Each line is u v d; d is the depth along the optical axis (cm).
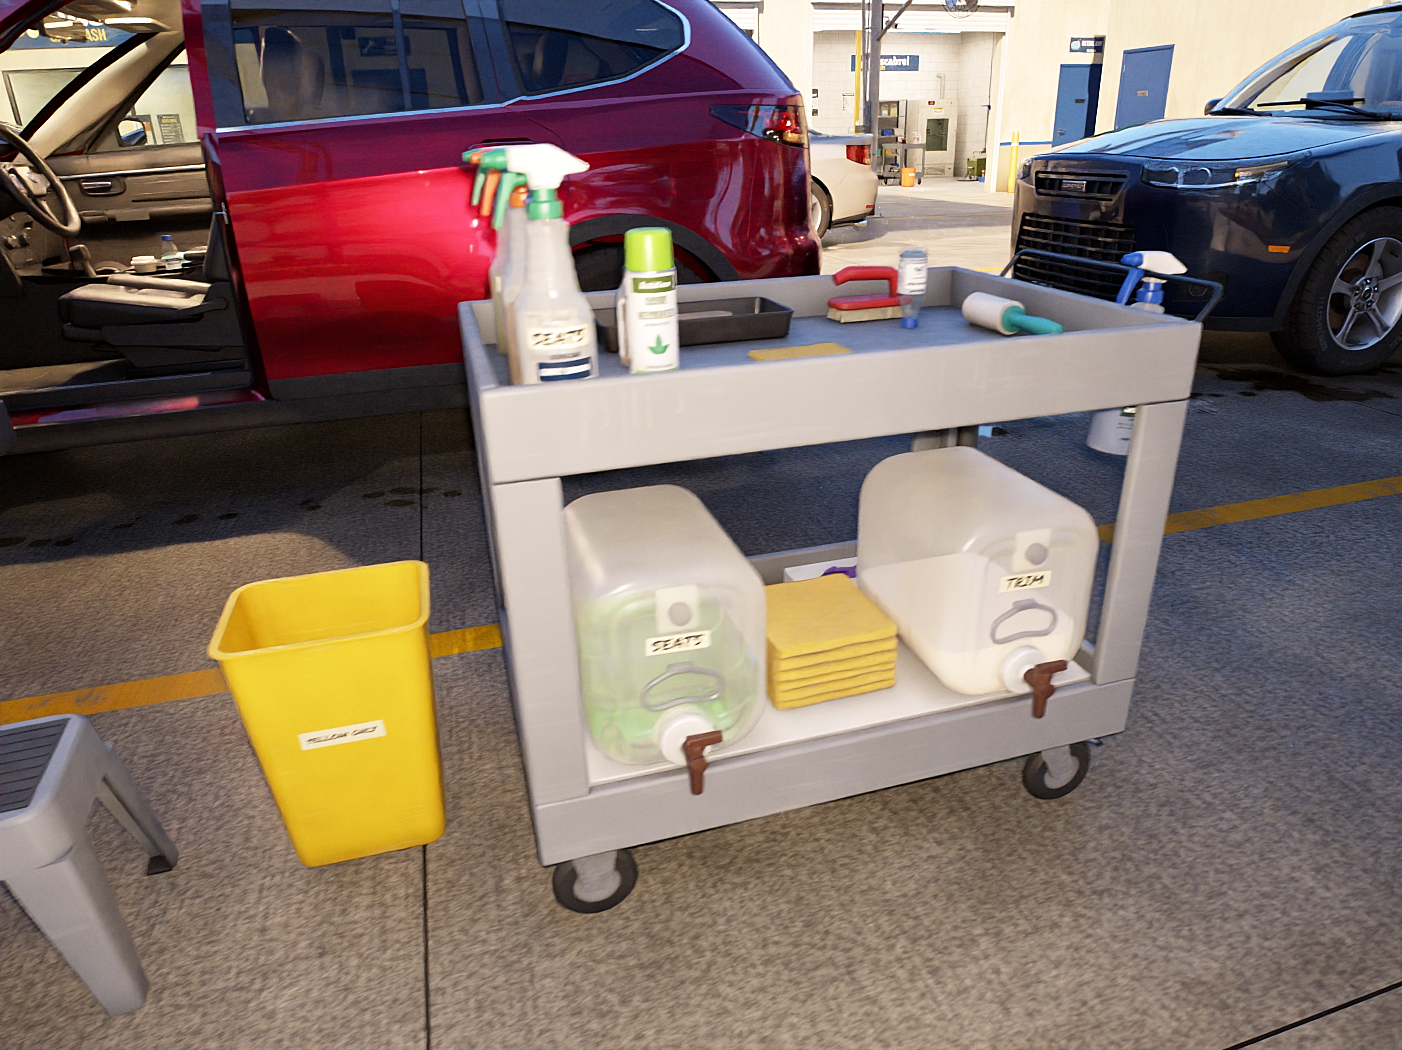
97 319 272.7
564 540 102.1
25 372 308.4
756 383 101.3
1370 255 376.0
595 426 97.8
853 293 164.5
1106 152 405.0
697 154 281.8
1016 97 1577.7
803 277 161.1
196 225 387.8
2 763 115.5
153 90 1736.2
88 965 113.2
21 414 262.0
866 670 133.8
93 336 275.4
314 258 260.6
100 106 361.0
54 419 262.2
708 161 283.8
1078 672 139.0
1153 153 385.2
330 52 958.4
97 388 268.5
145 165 373.5
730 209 291.2
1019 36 1537.5
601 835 119.5
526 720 109.5
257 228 253.6
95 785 121.9
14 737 121.0
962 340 141.3
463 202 266.6
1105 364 113.8
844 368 103.6
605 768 121.2
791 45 1439.0
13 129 770.7
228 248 258.9
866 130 1156.3
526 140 267.2
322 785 134.5
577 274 281.8
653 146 276.5
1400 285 388.4
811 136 847.9
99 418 263.9
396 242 265.3
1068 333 111.3
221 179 249.6
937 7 1473.1
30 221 339.8
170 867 140.7
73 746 119.7
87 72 351.9
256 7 339.0
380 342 276.5
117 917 117.2
